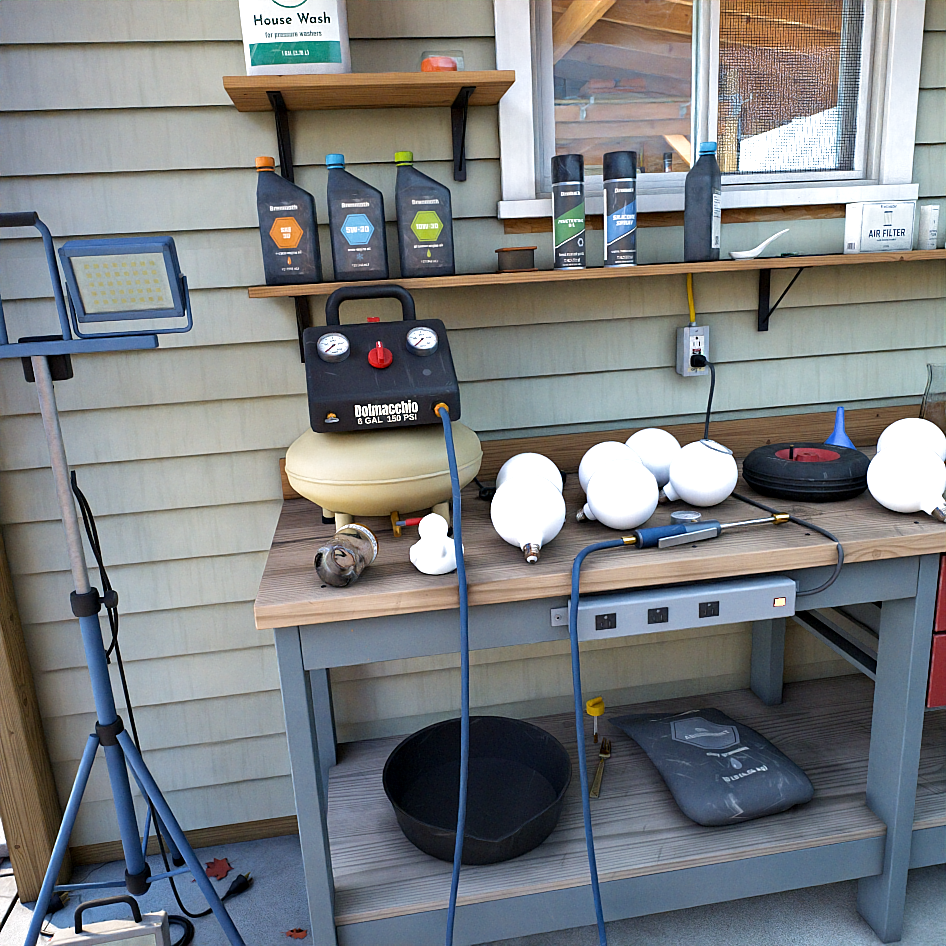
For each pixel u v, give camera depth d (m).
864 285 1.816
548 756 1.665
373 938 1.370
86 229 1.537
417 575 1.227
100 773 1.817
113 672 1.767
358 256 1.499
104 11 1.459
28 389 1.594
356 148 1.579
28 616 1.700
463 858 1.433
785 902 1.646
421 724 1.916
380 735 1.905
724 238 1.740
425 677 1.889
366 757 1.795
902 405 1.891
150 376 1.625
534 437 1.760
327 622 1.197
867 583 1.328
